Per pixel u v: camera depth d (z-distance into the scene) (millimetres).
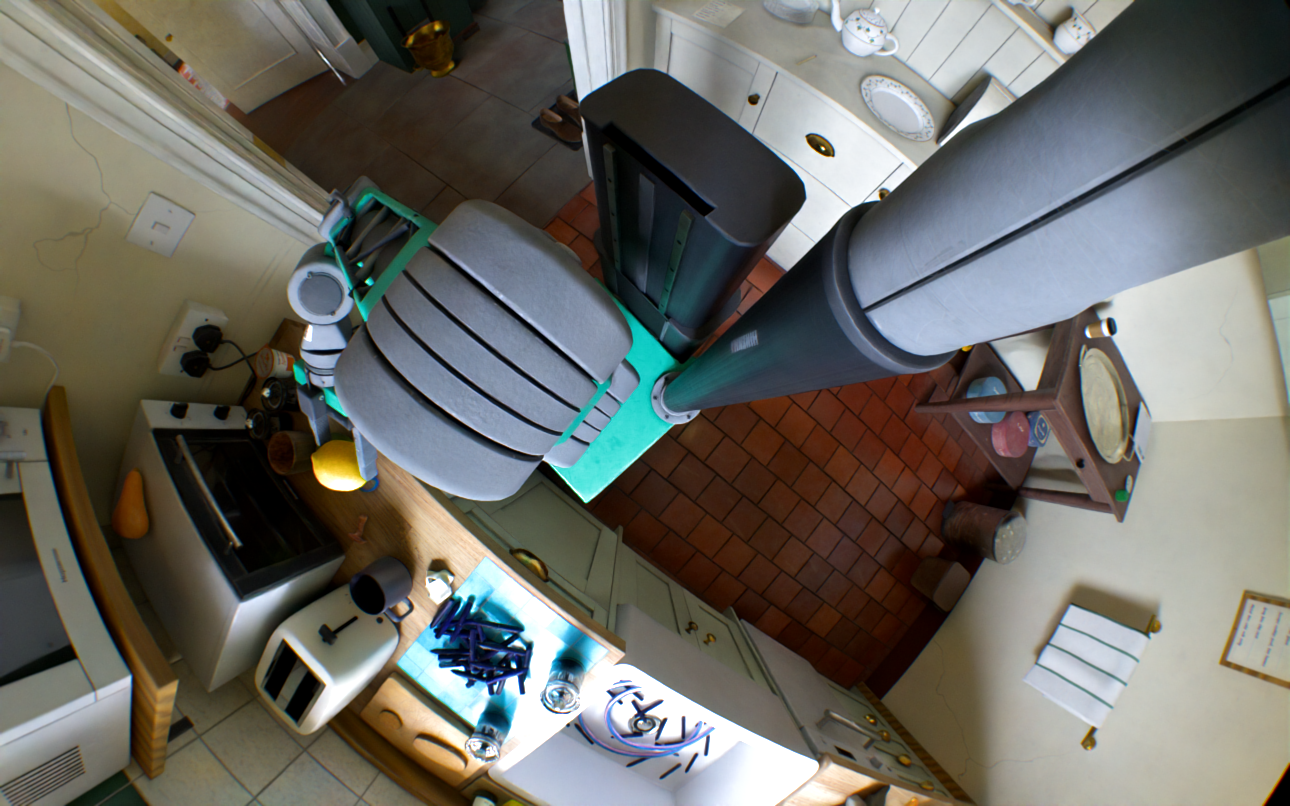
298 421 585
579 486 607
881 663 1363
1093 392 717
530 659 543
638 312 614
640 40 874
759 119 917
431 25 1461
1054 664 612
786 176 248
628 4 714
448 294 104
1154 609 412
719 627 1134
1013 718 637
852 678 1361
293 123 1695
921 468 1467
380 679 532
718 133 252
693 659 720
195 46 967
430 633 546
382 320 107
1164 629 344
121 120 144
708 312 428
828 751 592
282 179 438
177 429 375
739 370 183
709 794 631
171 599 295
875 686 1283
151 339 340
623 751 727
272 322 586
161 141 209
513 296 107
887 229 66
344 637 427
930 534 1433
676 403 470
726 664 856
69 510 154
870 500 1455
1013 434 1182
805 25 726
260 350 530
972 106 557
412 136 1647
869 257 73
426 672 536
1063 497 957
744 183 247
